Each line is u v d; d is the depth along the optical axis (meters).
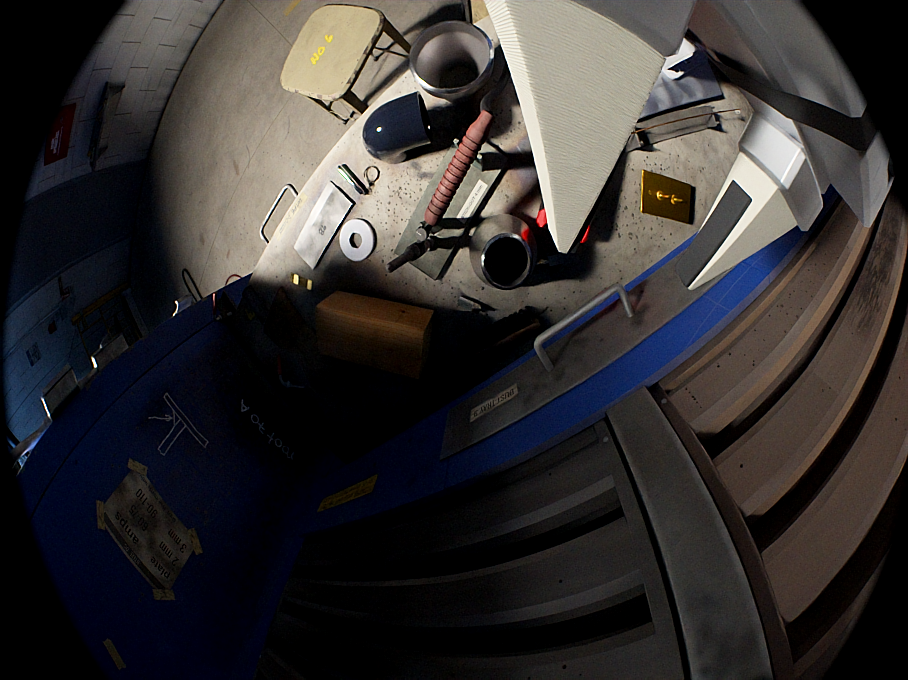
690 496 0.110
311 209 0.420
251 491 0.433
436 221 0.330
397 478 0.346
